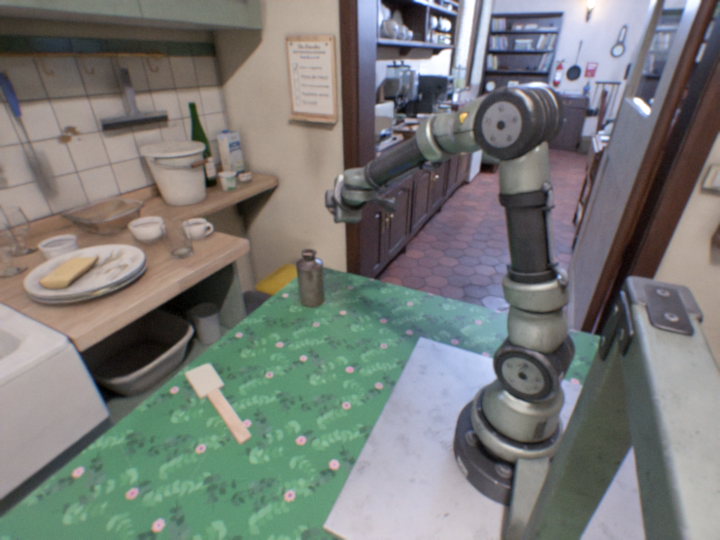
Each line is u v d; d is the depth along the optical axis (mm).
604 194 1745
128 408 1061
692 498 112
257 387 749
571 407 697
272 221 1898
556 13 5595
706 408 140
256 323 926
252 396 729
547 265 433
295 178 1713
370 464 596
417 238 3246
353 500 548
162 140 1469
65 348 745
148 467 602
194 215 1370
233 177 1540
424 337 887
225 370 788
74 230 1201
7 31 1011
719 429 132
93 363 1189
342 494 555
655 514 122
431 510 537
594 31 5705
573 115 6037
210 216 1779
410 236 2949
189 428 666
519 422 502
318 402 719
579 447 257
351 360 818
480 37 5309
